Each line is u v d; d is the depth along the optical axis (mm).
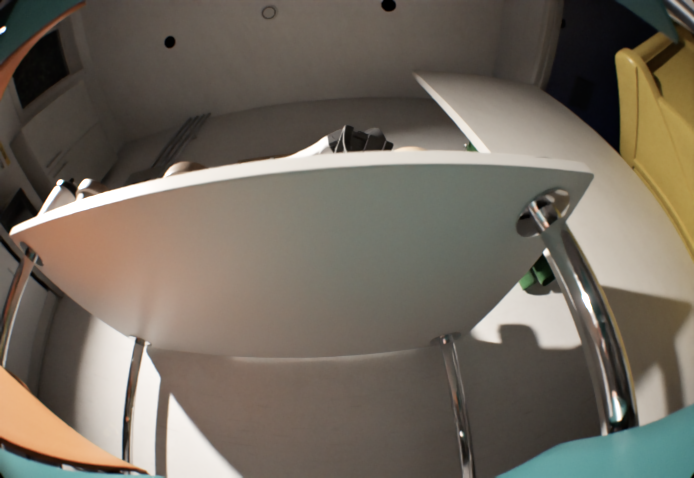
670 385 154
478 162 217
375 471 489
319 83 1808
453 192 240
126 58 1259
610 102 1644
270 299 389
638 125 525
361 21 1431
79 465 61
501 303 783
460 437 456
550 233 240
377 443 542
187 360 683
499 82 1182
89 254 275
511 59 1403
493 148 692
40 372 477
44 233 222
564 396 533
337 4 1318
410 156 222
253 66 1629
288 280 346
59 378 512
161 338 582
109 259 288
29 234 215
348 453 527
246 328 489
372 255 313
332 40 1540
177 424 540
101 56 1130
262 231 267
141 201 215
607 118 1820
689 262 314
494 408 566
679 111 240
